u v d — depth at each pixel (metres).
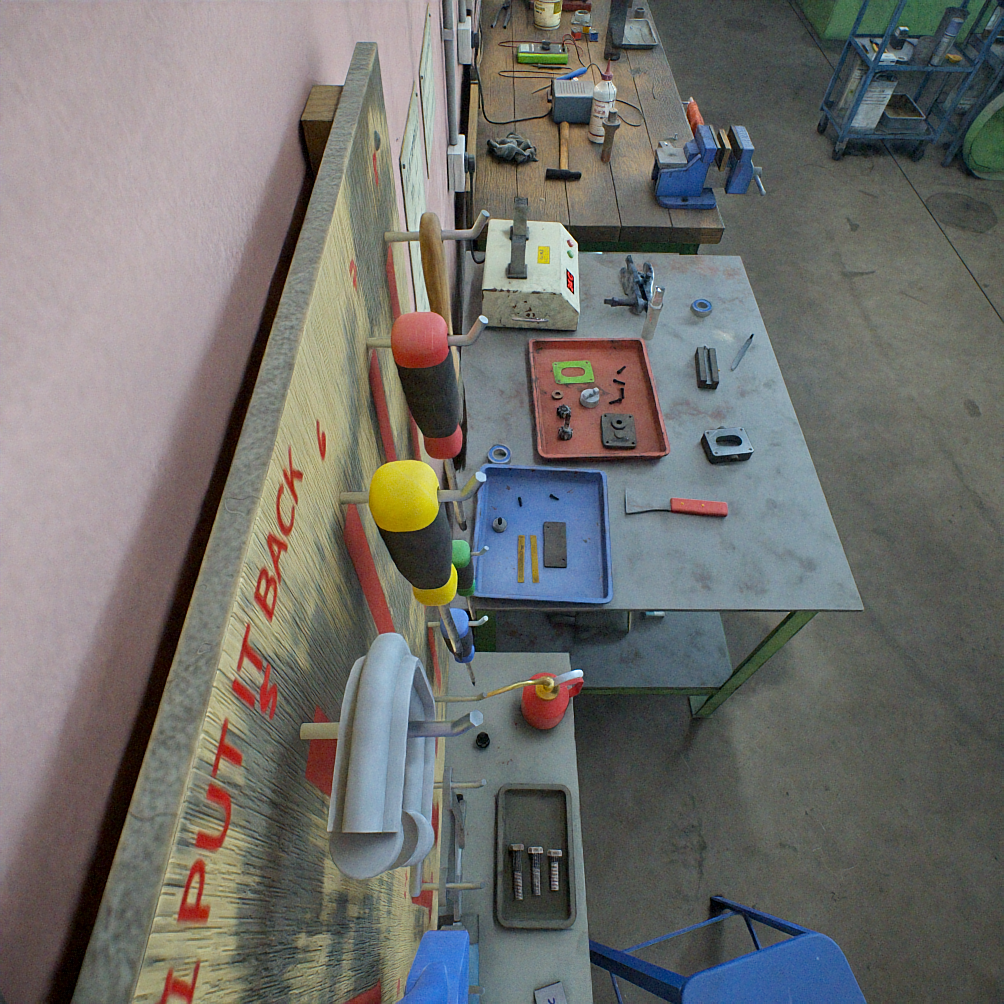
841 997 0.941
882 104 3.334
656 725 1.794
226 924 0.159
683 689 1.611
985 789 1.720
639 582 1.153
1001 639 1.967
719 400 1.413
